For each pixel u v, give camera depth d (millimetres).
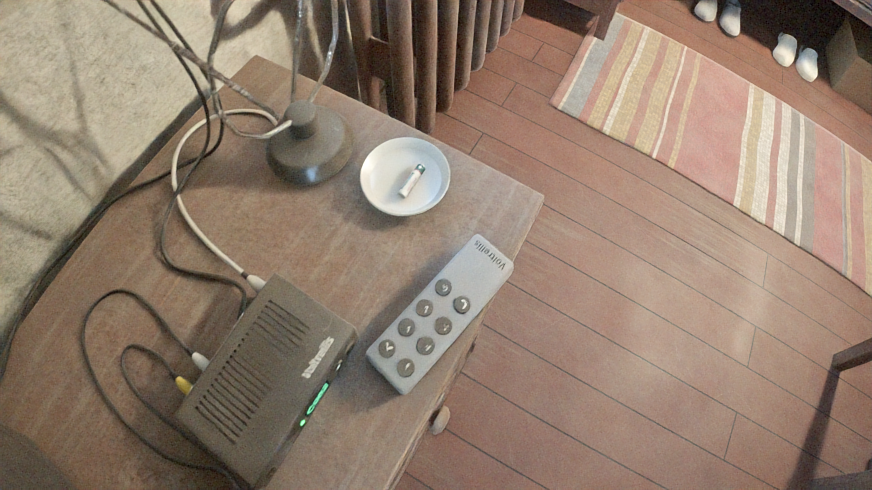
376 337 417
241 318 385
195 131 526
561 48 1526
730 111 1428
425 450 932
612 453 931
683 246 1176
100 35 424
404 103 911
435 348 392
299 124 454
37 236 447
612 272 1135
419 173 486
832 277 1141
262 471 327
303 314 388
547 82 1441
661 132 1357
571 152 1308
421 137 525
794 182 1297
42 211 443
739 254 1169
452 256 457
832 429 932
